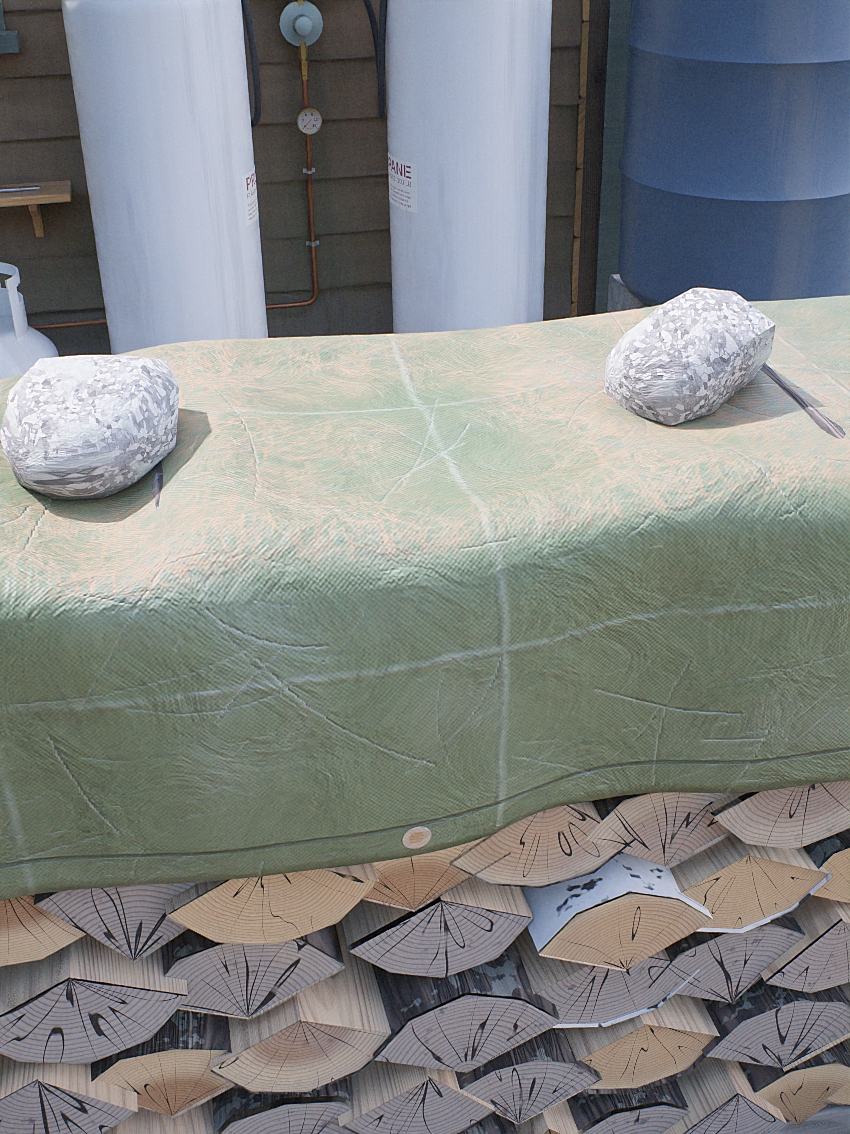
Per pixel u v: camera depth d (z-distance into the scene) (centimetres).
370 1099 128.2
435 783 103.8
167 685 93.9
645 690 106.8
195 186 282.6
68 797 99.2
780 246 293.0
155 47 267.1
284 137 326.9
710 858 124.3
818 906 132.3
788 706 108.7
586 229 354.9
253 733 97.1
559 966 127.8
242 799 100.3
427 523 96.5
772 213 289.1
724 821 118.0
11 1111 116.0
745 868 123.5
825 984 133.8
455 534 96.0
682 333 110.6
